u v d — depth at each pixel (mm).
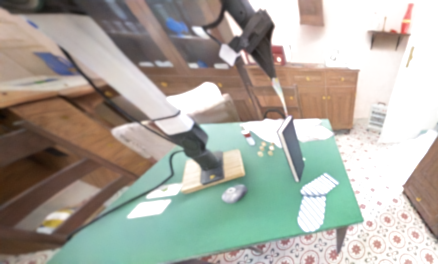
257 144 618
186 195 410
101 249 301
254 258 946
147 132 938
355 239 1072
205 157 424
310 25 1434
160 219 355
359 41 1667
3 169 877
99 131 1067
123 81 264
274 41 1511
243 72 1492
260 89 891
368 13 1503
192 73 1306
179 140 361
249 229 349
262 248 992
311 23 1393
